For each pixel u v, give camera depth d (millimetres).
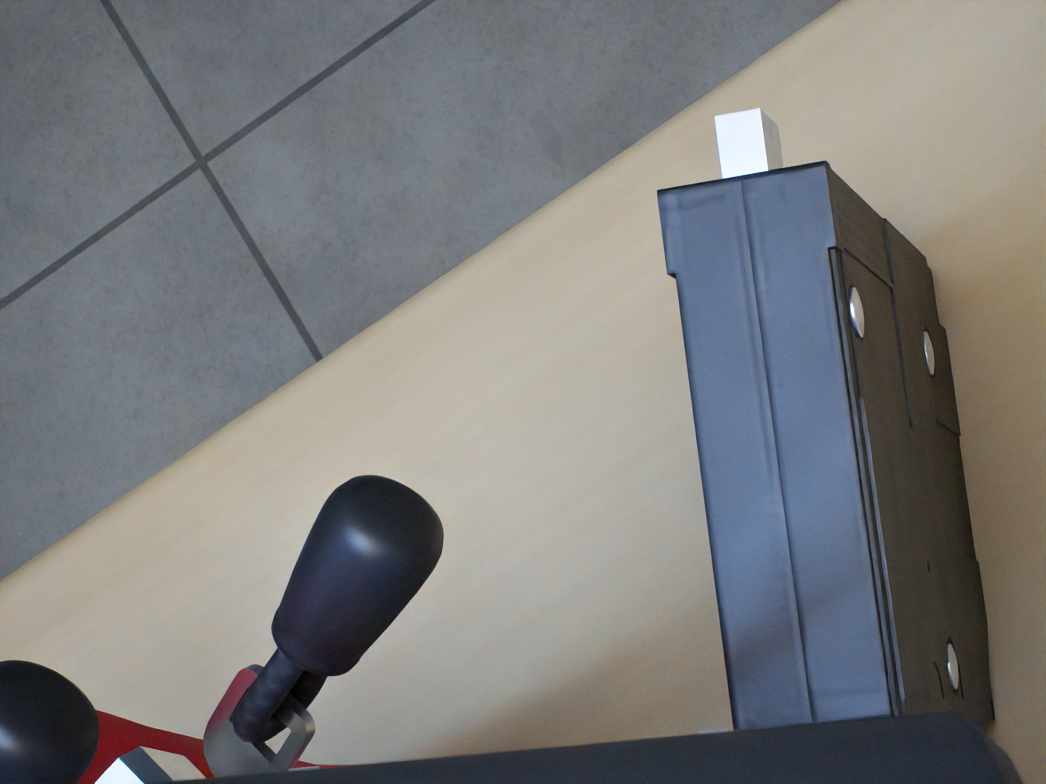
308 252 1231
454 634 403
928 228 389
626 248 401
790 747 99
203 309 1242
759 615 307
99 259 1259
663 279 399
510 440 403
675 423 397
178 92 1257
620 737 394
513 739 399
